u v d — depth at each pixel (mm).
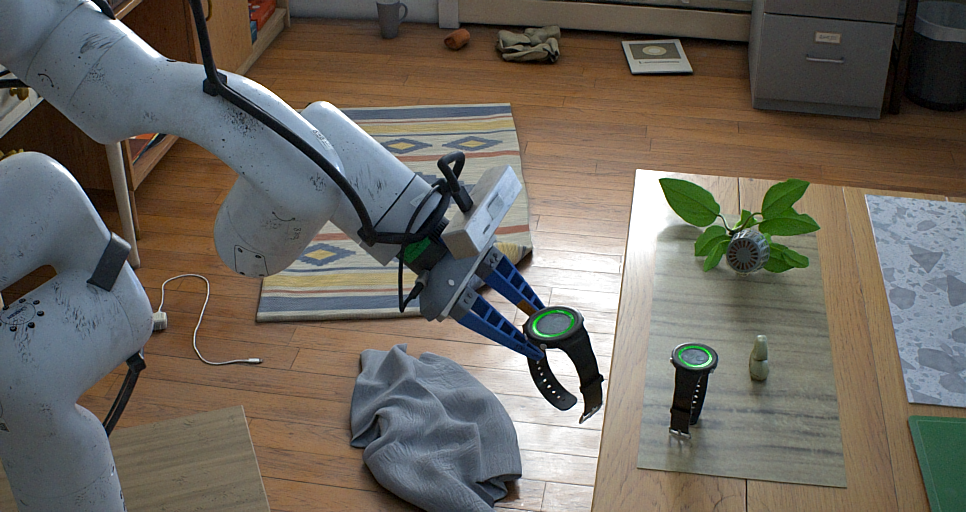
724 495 1140
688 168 3269
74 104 850
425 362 2491
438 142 3405
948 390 1265
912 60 3615
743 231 1466
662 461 1184
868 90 3473
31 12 796
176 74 843
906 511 1111
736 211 1608
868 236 1548
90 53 840
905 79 3795
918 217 1586
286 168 824
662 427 1228
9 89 2188
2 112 2171
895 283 1448
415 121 3525
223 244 899
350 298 2734
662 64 3850
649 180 1686
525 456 2280
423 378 2425
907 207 1609
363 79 3815
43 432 911
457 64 3907
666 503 1134
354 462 2271
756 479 1157
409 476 2176
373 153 927
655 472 1172
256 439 2330
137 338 975
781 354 1331
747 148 3370
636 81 3775
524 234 2952
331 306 2700
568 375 2493
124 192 2751
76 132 2793
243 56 3517
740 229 1482
